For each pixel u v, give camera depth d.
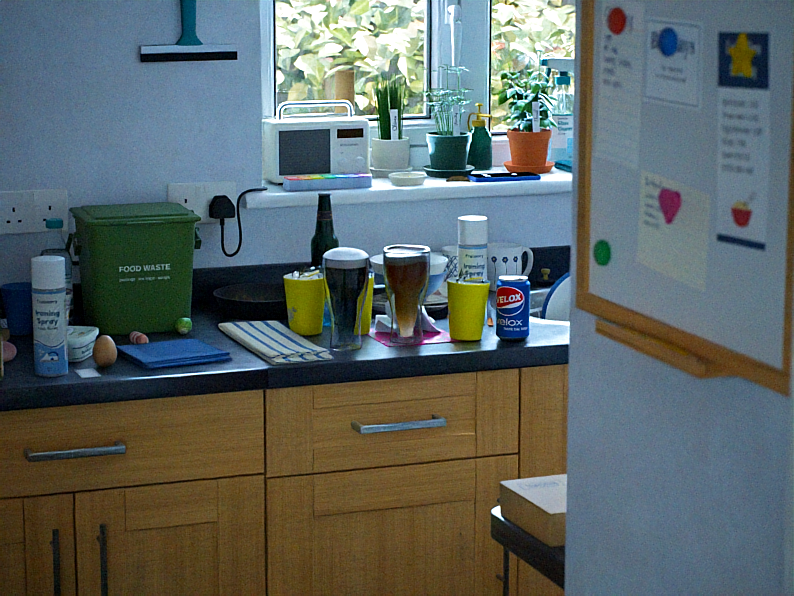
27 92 4.036
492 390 3.839
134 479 3.623
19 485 3.552
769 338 1.998
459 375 3.810
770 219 1.982
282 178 4.334
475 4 4.580
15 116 4.036
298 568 3.765
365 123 4.378
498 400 3.847
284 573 3.757
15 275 4.092
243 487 3.699
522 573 3.931
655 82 2.183
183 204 4.177
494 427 3.854
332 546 3.786
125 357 3.729
